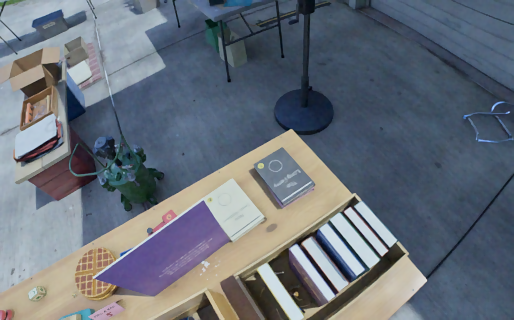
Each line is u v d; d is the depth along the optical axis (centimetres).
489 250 134.3
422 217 153.4
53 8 469.8
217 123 213.9
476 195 156.7
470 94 214.5
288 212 87.5
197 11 345.7
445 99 212.4
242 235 83.9
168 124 218.2
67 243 159.3
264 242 82.1
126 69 276.5
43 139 148.7
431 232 146.8
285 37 282.5
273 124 208.5
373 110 209.7
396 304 66.4
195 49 283.4
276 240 82.2
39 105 186.7
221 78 247.6
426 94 217.3
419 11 261.1
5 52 362.2
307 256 62.4
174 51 286.1
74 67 277.3
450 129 192.3
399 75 234.1
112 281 53.3
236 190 91.6
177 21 313.8
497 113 196.1
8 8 508.3
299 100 211.6
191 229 62.6
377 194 166.6
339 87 228.3
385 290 69.3
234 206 88.1
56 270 78.3
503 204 150.1
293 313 48.5
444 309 119.6
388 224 153.8
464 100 210.3
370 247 55.9
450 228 146.3
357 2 310.2
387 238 59.1
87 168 179.9
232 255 80.3
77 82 266.6
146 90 248.8
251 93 231.5
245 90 234.5
